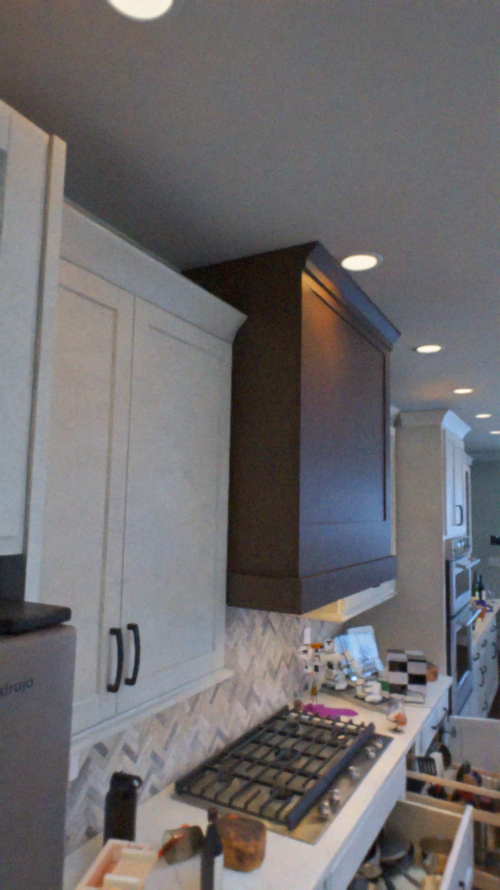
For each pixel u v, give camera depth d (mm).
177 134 1286
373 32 1000
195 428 1666
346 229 1707
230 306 1780
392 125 1241
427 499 3547
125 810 1569
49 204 820
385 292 2196
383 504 2550
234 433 1851
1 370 725
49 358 809
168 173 1438
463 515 4130
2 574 784
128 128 1269
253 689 2551
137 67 1091
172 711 2025
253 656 2561
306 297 1817
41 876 616
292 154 1350
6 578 780
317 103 1178
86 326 1292
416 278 2058
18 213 756
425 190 1490
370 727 2435
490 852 2477
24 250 763
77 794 1623
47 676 633
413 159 1360
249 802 1807
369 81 1115
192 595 1624
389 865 2165
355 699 2871
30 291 769
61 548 1206
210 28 999
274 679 2737
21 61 1082
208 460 1722
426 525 3533
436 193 1503
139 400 1433
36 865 611
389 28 991
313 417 1855
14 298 746
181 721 2069
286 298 1811
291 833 1703
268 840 1678
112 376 1357
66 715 655
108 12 971
